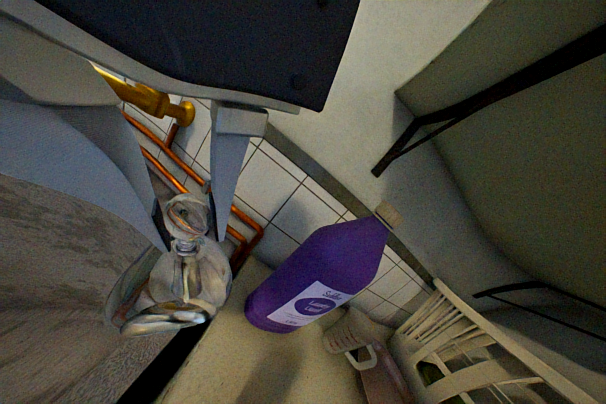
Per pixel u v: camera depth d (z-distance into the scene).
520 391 0.368
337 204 0.298
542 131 0.135
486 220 0.276
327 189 0.286
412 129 0.247
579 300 0.345
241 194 0.298
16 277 0.235
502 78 0.122
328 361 0.209
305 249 0.172
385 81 0.225
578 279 0.288
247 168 0.281
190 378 0.115
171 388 0.110
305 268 0.158
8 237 0.212
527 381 0.338
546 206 0.188
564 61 0.109
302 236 0.323
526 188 0.179
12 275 0.233
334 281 0.152
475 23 0.113
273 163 0.277
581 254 0.233
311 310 0.175
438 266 0.360
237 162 0.065
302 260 0.165
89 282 0.246
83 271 0.237
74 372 0.240
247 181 0.289
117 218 0.204
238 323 0.184
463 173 0.232
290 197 0.297
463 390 0.226
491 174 0.188
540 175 0.162
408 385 0.266
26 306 0.255
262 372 0.145
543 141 0.140
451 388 0.233
